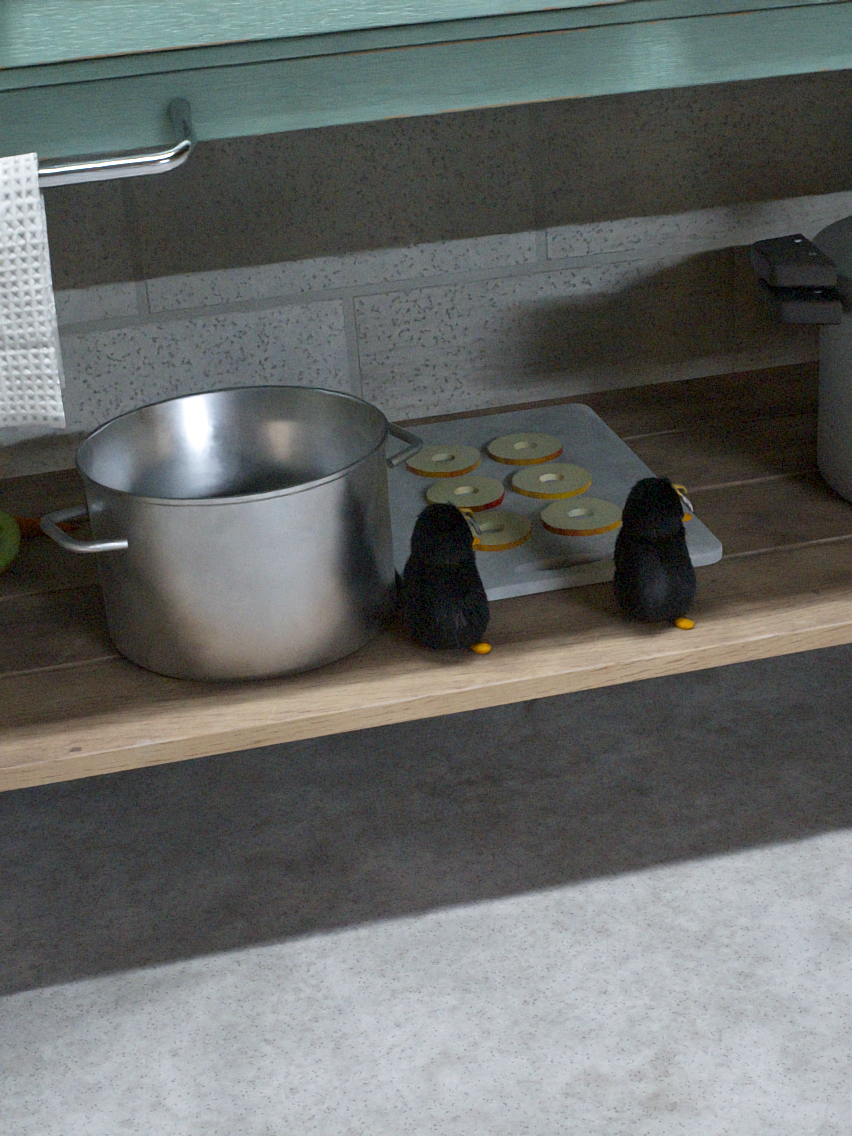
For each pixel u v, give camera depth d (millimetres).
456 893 1437
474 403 1863
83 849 1533
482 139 1752
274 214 1735
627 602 1326
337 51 990
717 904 1398
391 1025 1294
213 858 1507
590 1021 1282
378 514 1321
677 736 1635
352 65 995
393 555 1377
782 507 1522
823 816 1499
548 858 1472
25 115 966
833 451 1519
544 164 1777
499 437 1689
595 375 1881
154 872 1494
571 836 1499
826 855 1447
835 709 1658
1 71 954
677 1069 1229
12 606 1450
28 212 928
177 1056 1278
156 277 1734
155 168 943
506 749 1636
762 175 1833
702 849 1468
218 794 1599
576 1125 1186
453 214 1775
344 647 1317
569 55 1020
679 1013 1283
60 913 1449
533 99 1025
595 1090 1216
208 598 1269
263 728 1248
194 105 984
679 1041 1255
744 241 1860
